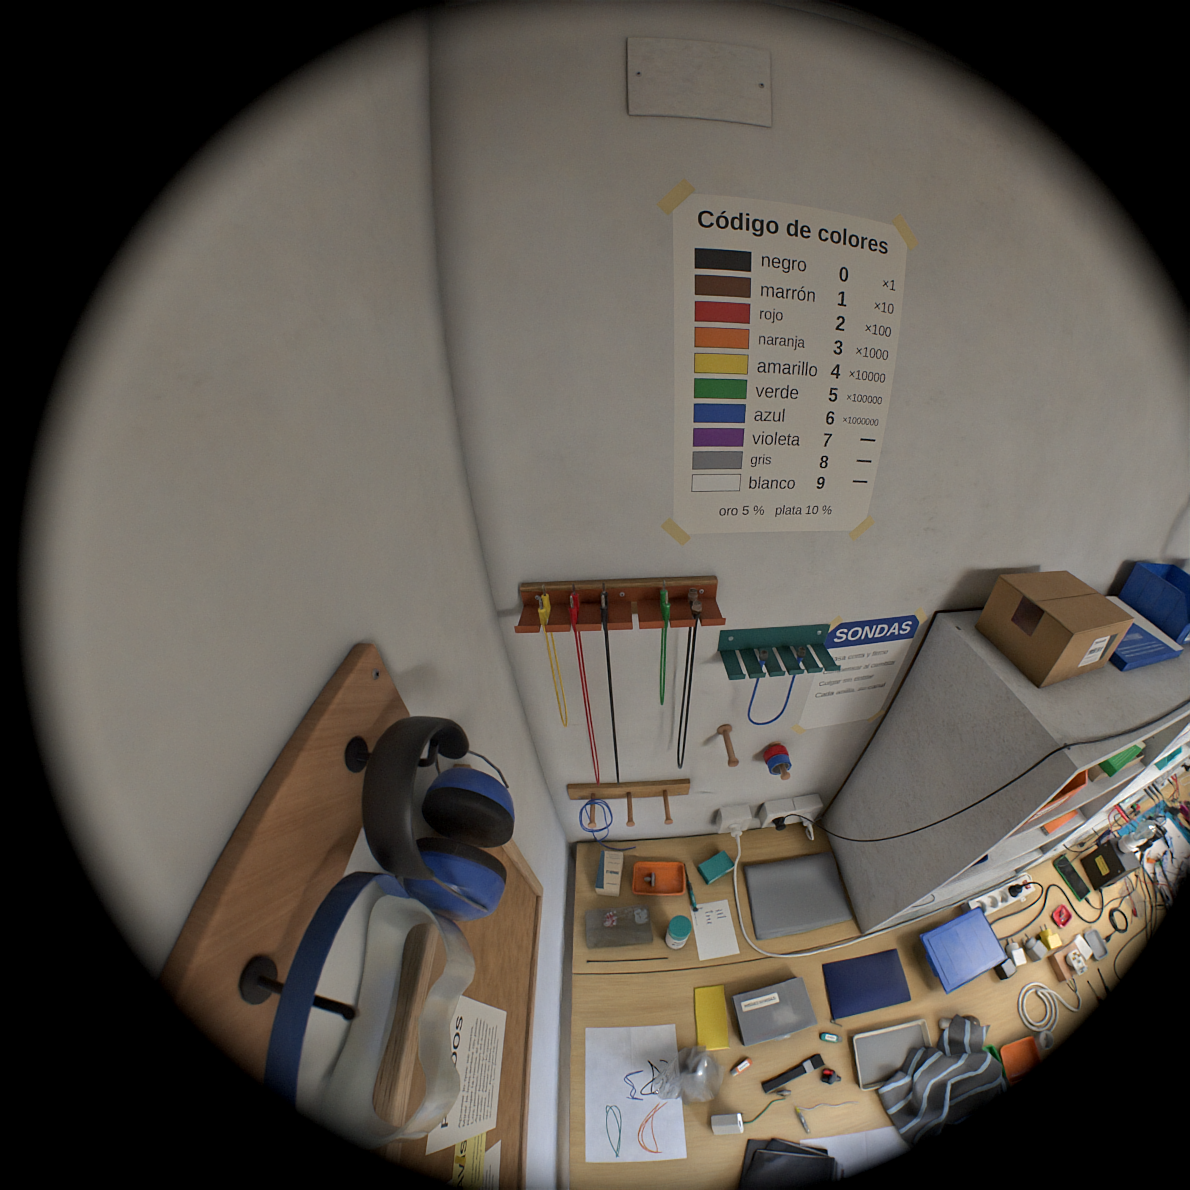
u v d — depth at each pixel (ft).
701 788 2.978
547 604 1.799
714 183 1.021
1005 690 1.549
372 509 0.904
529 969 1.608
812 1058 1.727
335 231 0.592
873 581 1.972
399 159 0.733
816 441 1.560
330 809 0.592
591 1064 1.815
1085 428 1.470
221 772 0.412
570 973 2.760
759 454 1.588
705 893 2.981
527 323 1.275
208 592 0.429
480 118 0.837
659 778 2.854
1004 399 1.425
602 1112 1.524
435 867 0.742
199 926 0.274
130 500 0.294
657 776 2.836
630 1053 1.889
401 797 0.623
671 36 0.697
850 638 2.180
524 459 1.559
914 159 0.900
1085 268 1.011
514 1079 1.058
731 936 2.636
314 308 0.597
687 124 0.897
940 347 1.321
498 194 1.006
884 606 2.071
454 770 0.983
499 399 1.421
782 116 0.864
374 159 0.633
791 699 2.441
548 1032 1.800
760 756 2.779
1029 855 2.314
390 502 0.991
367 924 0.660
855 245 1.120
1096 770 1.583
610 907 2.895
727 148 0.945
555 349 1.336
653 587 1.855
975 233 1.032
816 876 2.982
